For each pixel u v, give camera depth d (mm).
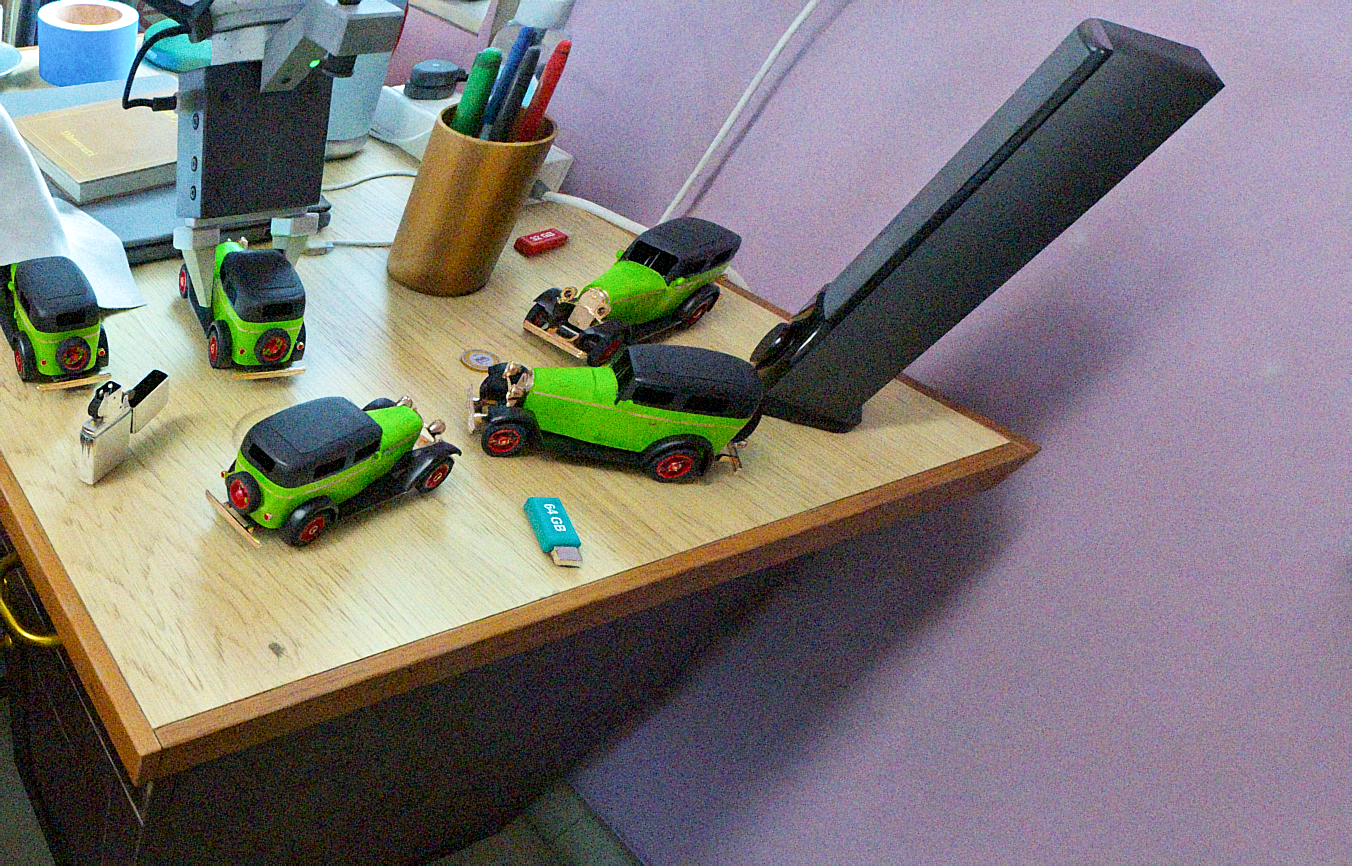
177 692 375
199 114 474
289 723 388
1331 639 468
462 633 400
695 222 549
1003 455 489
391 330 577
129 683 378
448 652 394
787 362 490
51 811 879
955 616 620
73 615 404
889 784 692
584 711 706
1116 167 380
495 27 787
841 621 688
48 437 497
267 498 414
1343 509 452
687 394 438
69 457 485
